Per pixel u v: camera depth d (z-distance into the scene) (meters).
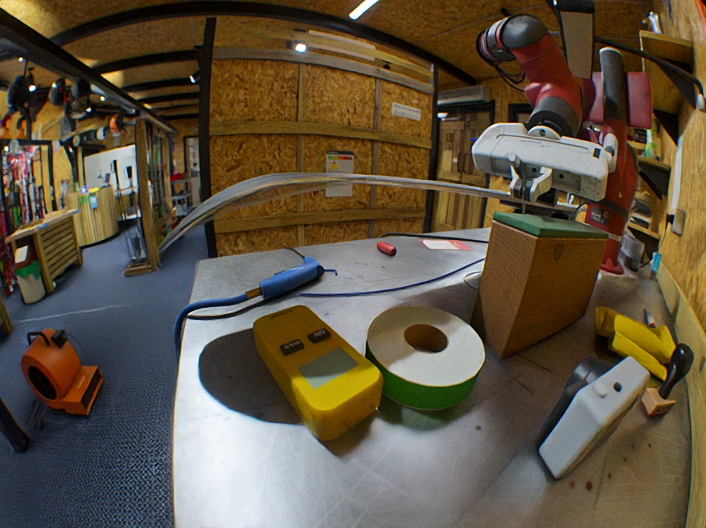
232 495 0.102
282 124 1.370
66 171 3.219
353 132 1.592
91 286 1.995
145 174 2.246
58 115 2.539
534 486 0.096
